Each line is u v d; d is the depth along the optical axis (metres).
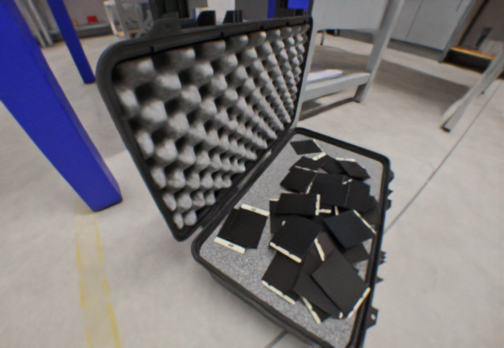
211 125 0.290
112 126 0.878
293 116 0.600
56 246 0.449
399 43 2.519
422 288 0.391
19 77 0.280
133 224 0.508
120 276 0.409
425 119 1.001
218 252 0.333
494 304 0.355
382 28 0.852
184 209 0.292
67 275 0.401
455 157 0.752
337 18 0.683
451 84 1.546
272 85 0.387
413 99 1.212
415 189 0.615
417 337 0.325
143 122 0.187
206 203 0.355
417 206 0.563
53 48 2.518
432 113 1.065
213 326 0.349
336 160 0.504
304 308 0.271
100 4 3.093
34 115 0.322
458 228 0.501
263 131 0.451
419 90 1.356
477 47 2.112
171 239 0.481
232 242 0.343
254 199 0.421
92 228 0.493
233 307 0.374
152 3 0.166
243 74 0.283
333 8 0.644
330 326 0.253
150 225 0.508
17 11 0.268
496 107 1.214
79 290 0.381
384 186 0.438
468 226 0.505
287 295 0.275
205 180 0.323
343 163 0.491
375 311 0.251
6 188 0.582
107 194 0.511
